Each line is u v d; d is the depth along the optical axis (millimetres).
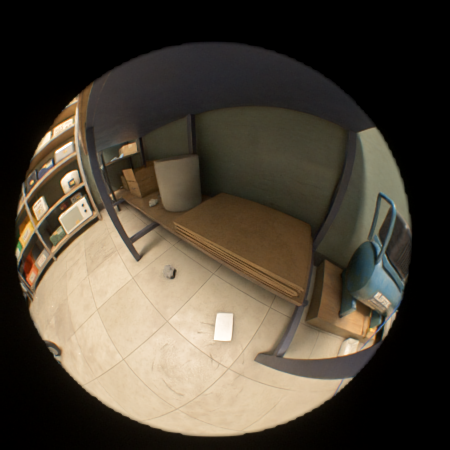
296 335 341
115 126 281
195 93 200
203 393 188
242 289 547
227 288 554
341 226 381
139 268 631
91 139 181
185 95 207
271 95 161
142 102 174
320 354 219
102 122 167
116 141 590
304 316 399
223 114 426
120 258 680
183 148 732
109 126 242
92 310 381
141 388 150
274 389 161
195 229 462
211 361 309
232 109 381
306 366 80
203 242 456
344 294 305
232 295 527
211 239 421
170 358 306
